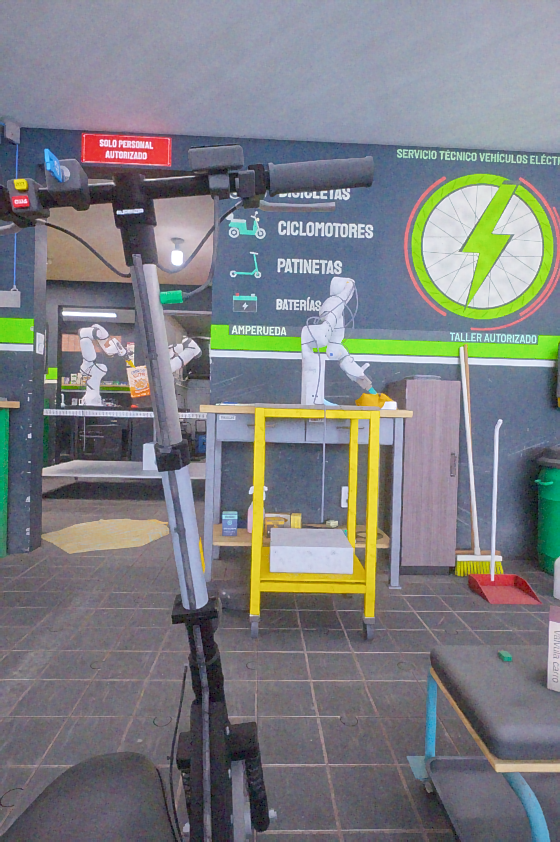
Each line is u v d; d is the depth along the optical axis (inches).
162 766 40.76
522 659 32.94
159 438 23.18
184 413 158.46
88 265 191.87
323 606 75.83
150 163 99.81
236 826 25.39
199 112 92.49
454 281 102.74
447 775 36.59
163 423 22.03
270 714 48.14
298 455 101.95
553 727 25.79
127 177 20.11
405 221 102.20
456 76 81.04
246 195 20.24
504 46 74.29
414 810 36.85
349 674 56.00
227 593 71.61
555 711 27.11
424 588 85.02
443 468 90.32
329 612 73.57
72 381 307.51
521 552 104.14
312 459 102.08
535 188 103.21
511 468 103.80
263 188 20.89
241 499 101.60
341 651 61.44
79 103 90.69
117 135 99.47
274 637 64.84
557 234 103.49
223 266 100.82
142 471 174.10
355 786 39.04
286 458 101.85
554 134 96.68
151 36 74.07
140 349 216.66
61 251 175.73
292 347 101.59
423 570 92.35
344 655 60.43
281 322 101.45
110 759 10.55
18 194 19.86
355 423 79.49
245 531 93.38
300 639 64.45
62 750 42.31
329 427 83.98
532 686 29.61
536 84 82.48
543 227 103.35
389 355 102.43
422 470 90.16
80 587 81.34
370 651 61.63
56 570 89.63
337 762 41.69
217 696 26.63
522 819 32.72
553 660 29.21
